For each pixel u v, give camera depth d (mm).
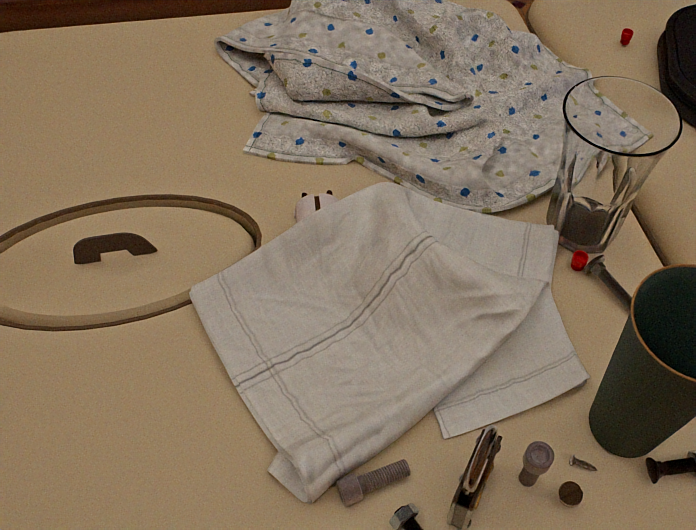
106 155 552
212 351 451
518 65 647
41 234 499
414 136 580
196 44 650
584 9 741
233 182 545
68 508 384
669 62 637
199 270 491
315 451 381
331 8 632
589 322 489
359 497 388
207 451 410
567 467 421
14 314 460
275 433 412
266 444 415
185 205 538
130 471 399
